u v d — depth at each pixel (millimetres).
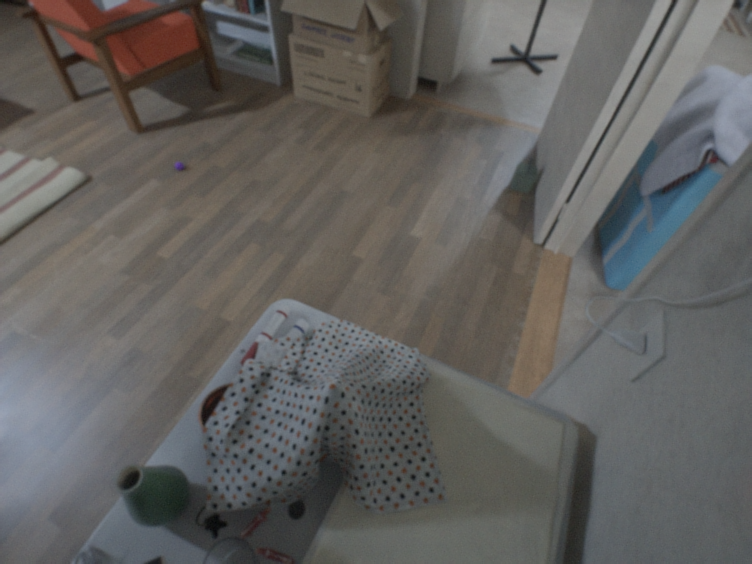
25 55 2930
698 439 419
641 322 660
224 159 2281
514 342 1646
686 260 592
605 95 1466
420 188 2231
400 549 531
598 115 1490
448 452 613
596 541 536
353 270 1831
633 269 1732
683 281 577
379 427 606
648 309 653
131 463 1276
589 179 1658
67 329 1555
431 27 2635
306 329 765
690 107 1471
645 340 605
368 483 548
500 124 2707
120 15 2368
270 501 580
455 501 571
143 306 1642
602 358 764
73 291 1665
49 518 1162
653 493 458
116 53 2149
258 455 534
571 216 1811
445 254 1930
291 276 1787
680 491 414
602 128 1509
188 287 1715
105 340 1537
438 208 2136
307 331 770
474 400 667
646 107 1400
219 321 1620
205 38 2467
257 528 567
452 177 2311
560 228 1878
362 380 639
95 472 1252
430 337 1635
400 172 2310
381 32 2455
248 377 598
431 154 2441
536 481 595
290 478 520
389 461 597
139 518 505
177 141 2358
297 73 2630
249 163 2273
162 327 1587
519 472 601
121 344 1531
